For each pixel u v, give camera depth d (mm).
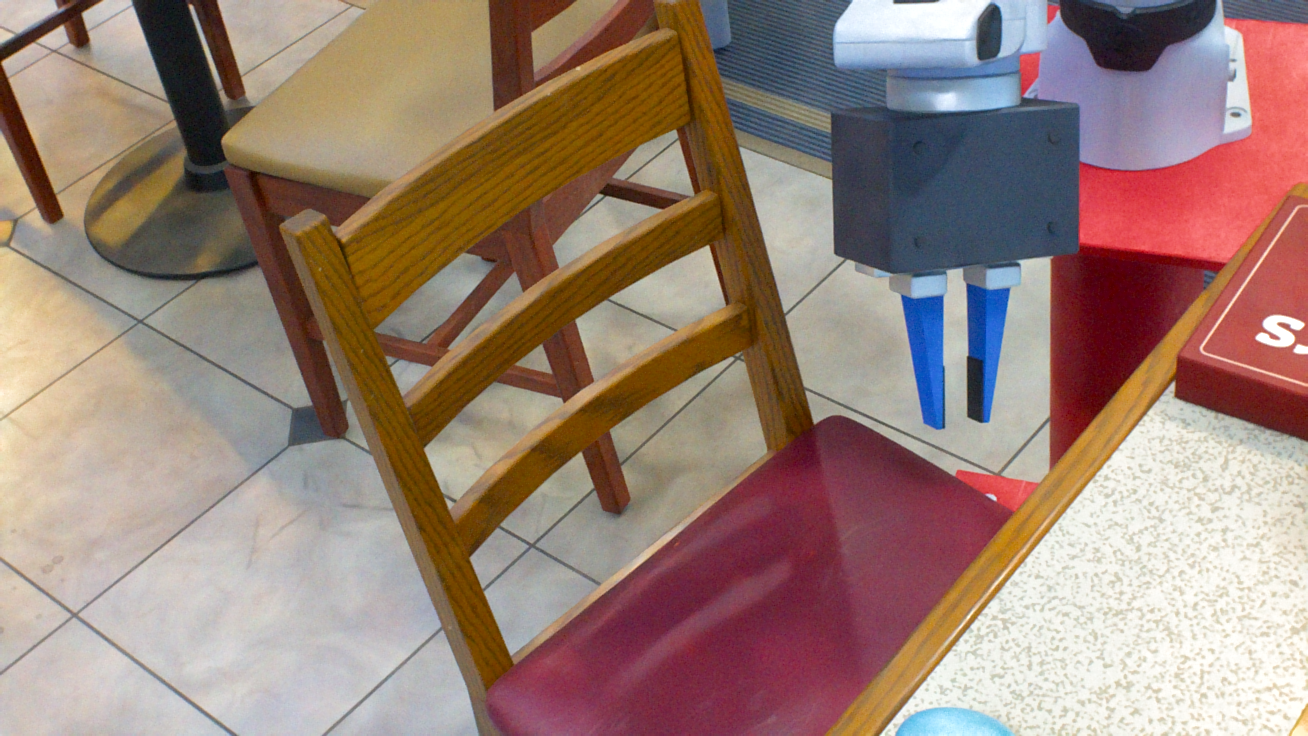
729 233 1498
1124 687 1002
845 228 884
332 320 1261
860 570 1442
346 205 2062
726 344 1545
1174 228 1384
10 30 3387
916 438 2236
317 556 2226
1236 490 1100
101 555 2281
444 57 2139
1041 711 998
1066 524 1099
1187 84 1413
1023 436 2212
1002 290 890
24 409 2525
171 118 3064
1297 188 1311
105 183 2901
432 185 1306
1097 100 1431
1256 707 980
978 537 1453
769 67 2923
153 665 2127
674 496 2218
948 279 2458
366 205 1276
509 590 2139
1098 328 1570
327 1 3300
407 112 2055
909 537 1461
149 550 2276
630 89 1399
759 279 1525
